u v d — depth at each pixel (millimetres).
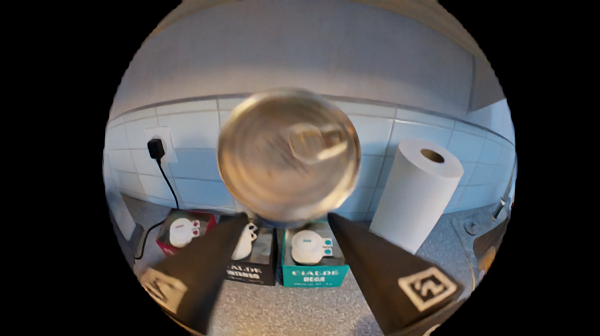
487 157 362
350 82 286
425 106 304
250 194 103
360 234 100
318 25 235
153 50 214
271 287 290
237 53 253
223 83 278
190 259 63
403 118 313
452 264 309
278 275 313
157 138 307
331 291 291
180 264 57
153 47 209
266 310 250
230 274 271
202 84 274
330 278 274
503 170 395
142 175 365
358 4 212
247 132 116
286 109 126
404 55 257
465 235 374
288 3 212
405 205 245
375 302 55
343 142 121
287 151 116
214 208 420
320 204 107
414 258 68
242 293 271
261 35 240
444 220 433
